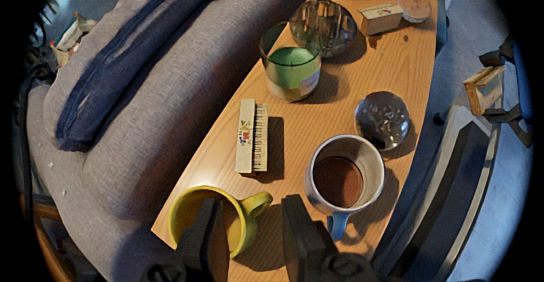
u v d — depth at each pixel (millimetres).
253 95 364
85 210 339
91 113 273
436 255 500
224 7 360
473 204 331
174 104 315
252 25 373
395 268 570
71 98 237
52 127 226
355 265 51
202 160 334
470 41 1149
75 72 232
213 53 338
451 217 533
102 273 309
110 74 269
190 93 327
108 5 1680
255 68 383
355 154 283
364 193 271
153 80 321
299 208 79
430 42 381
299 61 337
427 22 402
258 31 394
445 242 509
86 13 1743
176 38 347
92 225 326
